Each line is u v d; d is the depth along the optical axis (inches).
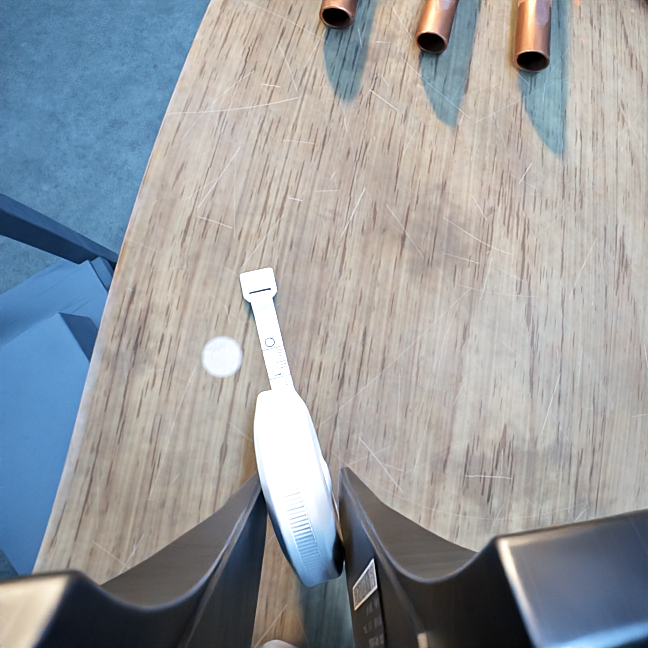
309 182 6.73
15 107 32.75
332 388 6.19
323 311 6.38
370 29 7.59
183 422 5.55
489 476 6.49
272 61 6.98
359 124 7.15
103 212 33.17
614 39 9.14
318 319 6.34
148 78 36.37
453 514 6.23
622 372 7.47
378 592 2.80
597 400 7.23
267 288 6.24
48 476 20.98
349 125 7.10
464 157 7.53
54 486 20.96
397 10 7.82
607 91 8.73
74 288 26.57
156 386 5.55
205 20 6.85
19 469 20.69
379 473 6.09
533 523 6.50
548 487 6.69
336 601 5.54
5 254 30.45
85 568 4.85
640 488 7.10
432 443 6.39
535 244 7.53
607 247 7.91
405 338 6.62
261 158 6.60
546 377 7.08
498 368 6.90
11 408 21.16
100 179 33.60
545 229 7.64
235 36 6.89
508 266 7.31
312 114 6.97
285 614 5.33
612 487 6.97
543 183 7.83
